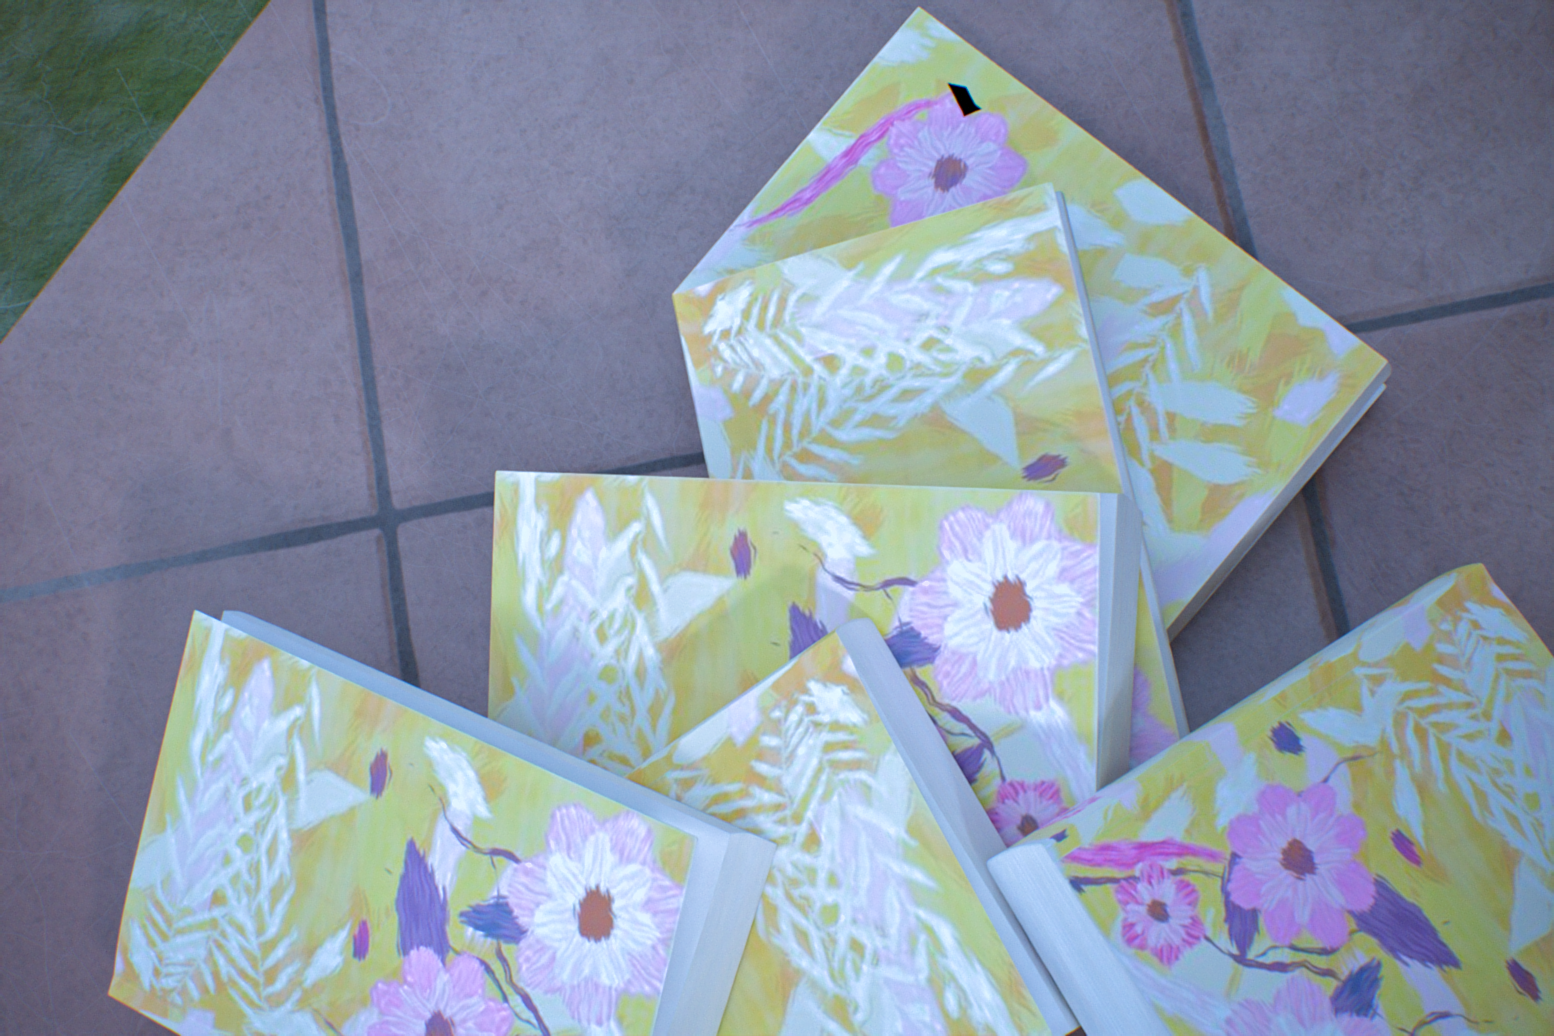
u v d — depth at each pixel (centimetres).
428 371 92.8
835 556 79.4
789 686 76.8
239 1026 81.8
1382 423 89.1
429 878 77.7
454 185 94.8
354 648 90.1
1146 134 92.9
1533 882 77.4
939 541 78.0
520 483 83.9
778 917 76.2
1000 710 77.5
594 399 91.9
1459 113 92.1
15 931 88.3
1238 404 85.6
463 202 94.6
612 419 91.7
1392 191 91.5
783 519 80.0
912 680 78.6
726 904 74.9
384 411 92.5
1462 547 87.6
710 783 77.8
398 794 78.3
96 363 94.1
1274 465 85.0
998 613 77.4
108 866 88.6
